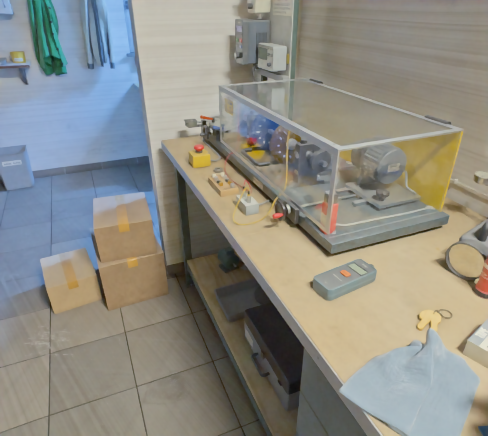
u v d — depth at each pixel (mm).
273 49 1569
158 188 2055
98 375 1717
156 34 1722
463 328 799
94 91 3453
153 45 1737
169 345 1862
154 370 1739
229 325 1724
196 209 2202
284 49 1588
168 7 1692
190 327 1961
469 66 1172
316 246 1062
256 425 1515
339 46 1706
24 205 3120
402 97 1434
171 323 1986
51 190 3365
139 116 3696
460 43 1185
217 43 1838
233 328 1709
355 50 1617
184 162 1610
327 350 750
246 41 1684
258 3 1632
